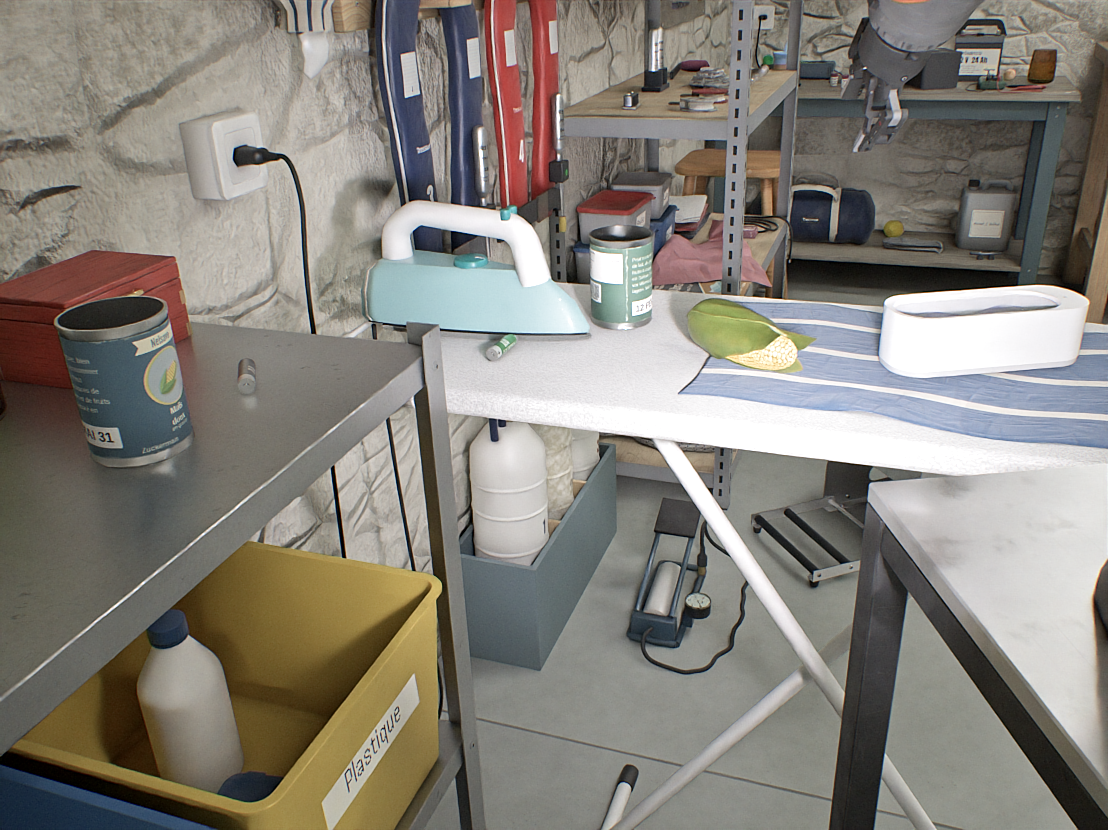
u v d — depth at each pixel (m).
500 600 1.905
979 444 0.872
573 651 2.001
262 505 0.683
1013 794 1.632
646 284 1.150
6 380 0.868
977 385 0.983
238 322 1.262
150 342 0.687
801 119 4.133
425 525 1.861
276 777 0.964
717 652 1.983
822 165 4.183
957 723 1.783
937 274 4.124
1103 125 3.686
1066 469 0.751
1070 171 3.882
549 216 2.138
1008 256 3.780
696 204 2.904
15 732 0.503
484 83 1.882
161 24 1.076
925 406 0.943
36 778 0.766
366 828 0.913
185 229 1.149
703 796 1.650
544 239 2.293
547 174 2.065
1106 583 0.593
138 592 0.576
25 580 0.585
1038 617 0.591
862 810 0.854
